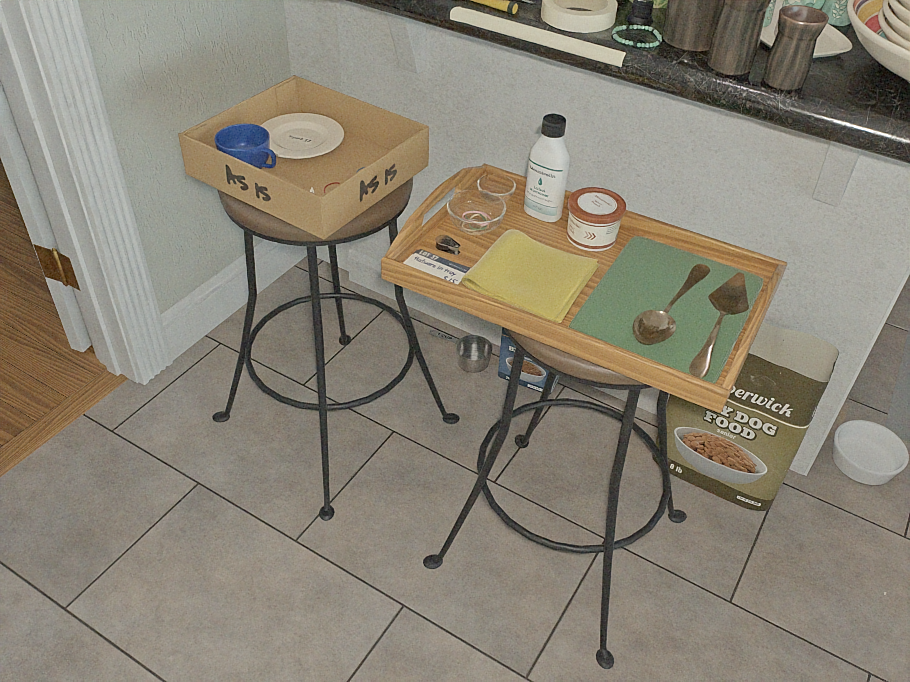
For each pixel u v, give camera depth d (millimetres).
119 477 1719
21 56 1414
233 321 2080
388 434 1830
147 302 1816
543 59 1556
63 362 1952
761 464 1623
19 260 2223
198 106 1750
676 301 1178
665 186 1571
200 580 1554
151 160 1696
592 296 1179
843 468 1788
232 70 1795
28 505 1660
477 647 1479
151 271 1816
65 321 1910
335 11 1787
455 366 1993
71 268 1758
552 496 1725
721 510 1715
